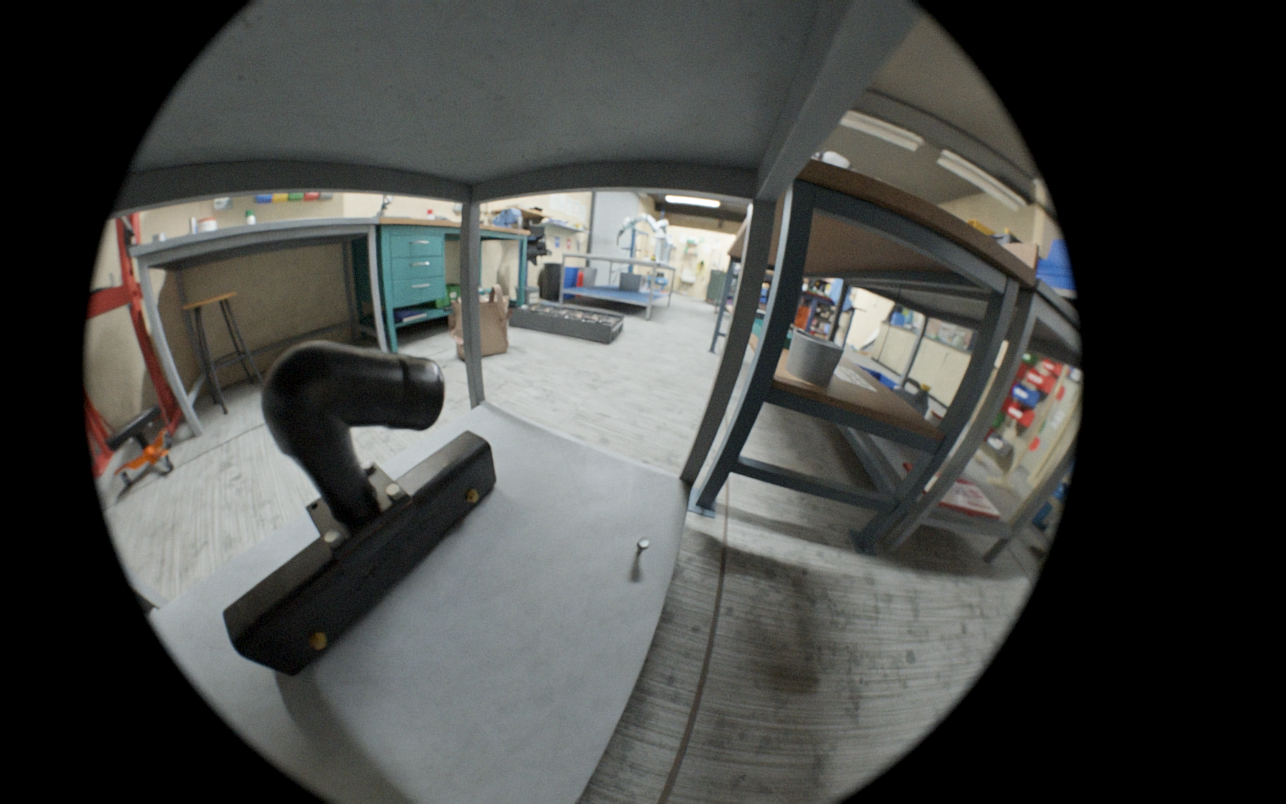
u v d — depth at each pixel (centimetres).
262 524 33.1
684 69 12.5
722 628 34.7
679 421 109.9
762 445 95.0
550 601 28.6
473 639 21.7
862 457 59.1
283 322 111.8
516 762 8.7
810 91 7.1
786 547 50.7
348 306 154.0
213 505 27.0
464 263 61.4
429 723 10.5
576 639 23.8
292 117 10.1
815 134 10.7
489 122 24.0
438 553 32.3
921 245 22.0
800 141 12.5
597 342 204.1
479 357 74.6
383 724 8.3
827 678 17.6
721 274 469.0
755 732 13.7
